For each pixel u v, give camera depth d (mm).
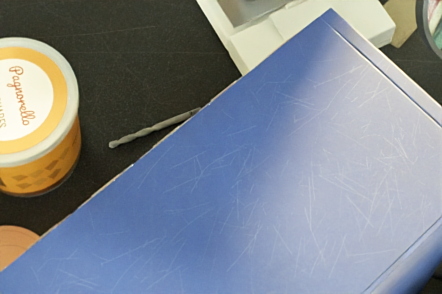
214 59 928
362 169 562
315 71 591
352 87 587
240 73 921
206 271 530
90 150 879
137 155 878
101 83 911
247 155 563
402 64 932
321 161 563
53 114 784
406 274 601
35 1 952
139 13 949
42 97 791
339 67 593
